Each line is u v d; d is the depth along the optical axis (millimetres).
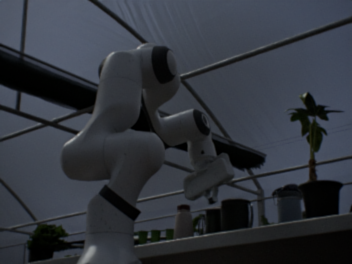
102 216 1512
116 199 1520
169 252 1880
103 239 1492
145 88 1839
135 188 1552
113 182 1531
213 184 2133
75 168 1587
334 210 1768
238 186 5844
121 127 1666
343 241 1685
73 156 1585
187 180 2220
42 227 2483
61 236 2511
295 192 2289
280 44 3371
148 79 1791
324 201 1767
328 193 1772
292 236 1643
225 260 1975
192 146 2196
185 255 1891
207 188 2152
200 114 2144
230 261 1993
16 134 4640
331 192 1776
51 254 2482
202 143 2188
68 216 7086
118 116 1637
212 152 2186
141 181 1559
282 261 1991
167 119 2160
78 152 1582
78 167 1582
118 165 1544
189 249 1837
